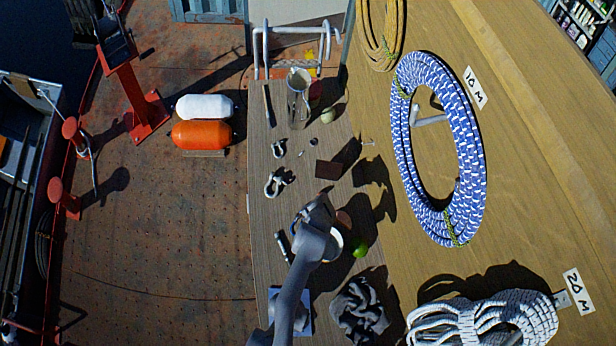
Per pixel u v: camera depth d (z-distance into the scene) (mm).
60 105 1155
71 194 772
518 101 310
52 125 987
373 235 845
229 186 1414
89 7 2148
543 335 195
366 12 948
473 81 466
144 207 1059
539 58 339
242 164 1551
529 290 265
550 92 318
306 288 651
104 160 1081
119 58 1085
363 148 1012
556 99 308
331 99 1235
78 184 851
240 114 1802
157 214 1078
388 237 773
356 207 907
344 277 712
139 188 1117
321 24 2513
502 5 409
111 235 813
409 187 586
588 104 263
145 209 1055
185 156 1411
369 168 947
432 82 508
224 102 1657
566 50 299
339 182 961
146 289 740
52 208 651
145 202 1083
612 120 231
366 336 563
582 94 272
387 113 809
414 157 648
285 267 679
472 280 407
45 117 1202
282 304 317
